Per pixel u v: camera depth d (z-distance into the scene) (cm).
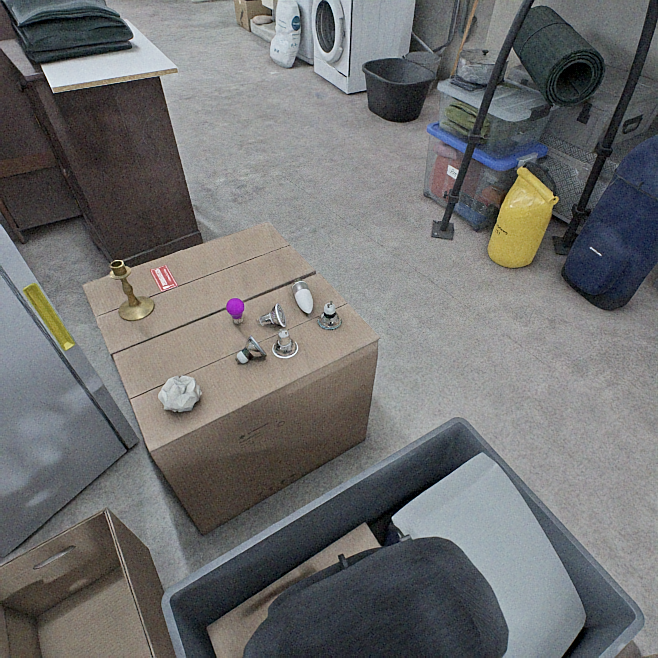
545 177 223.2
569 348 175.7
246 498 125.0
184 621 67.1
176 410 90.1
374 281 201.5
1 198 199.0
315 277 122.5
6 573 92.6
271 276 122.5
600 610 69.6
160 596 108.4
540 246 221.5
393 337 178.3
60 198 211.4
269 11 473.6
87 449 126.4
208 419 91.4
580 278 189.1
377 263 210.3
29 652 101.5
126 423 134.9
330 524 83.0
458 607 37.8
